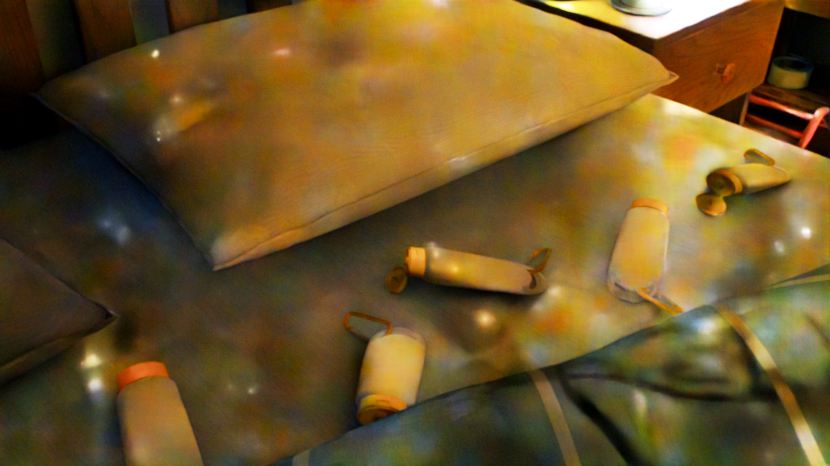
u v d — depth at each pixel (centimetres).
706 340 57.8
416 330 70.0
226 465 57.6
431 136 80.5
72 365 65.8
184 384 64.2
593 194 89.3
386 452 48.1
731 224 84.7
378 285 75.2
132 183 89.8
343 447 49.2
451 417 50.3
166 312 71.5
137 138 79.6
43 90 93.3
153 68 86.4
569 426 50.5
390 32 90.6
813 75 227.2
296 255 78.9
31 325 58.0
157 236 81.3
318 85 80.9
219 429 60.4
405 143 78.7
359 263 78.0
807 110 209.8
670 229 83.7
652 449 50.2
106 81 87.2
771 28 146.6
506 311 72.3
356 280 75.7
